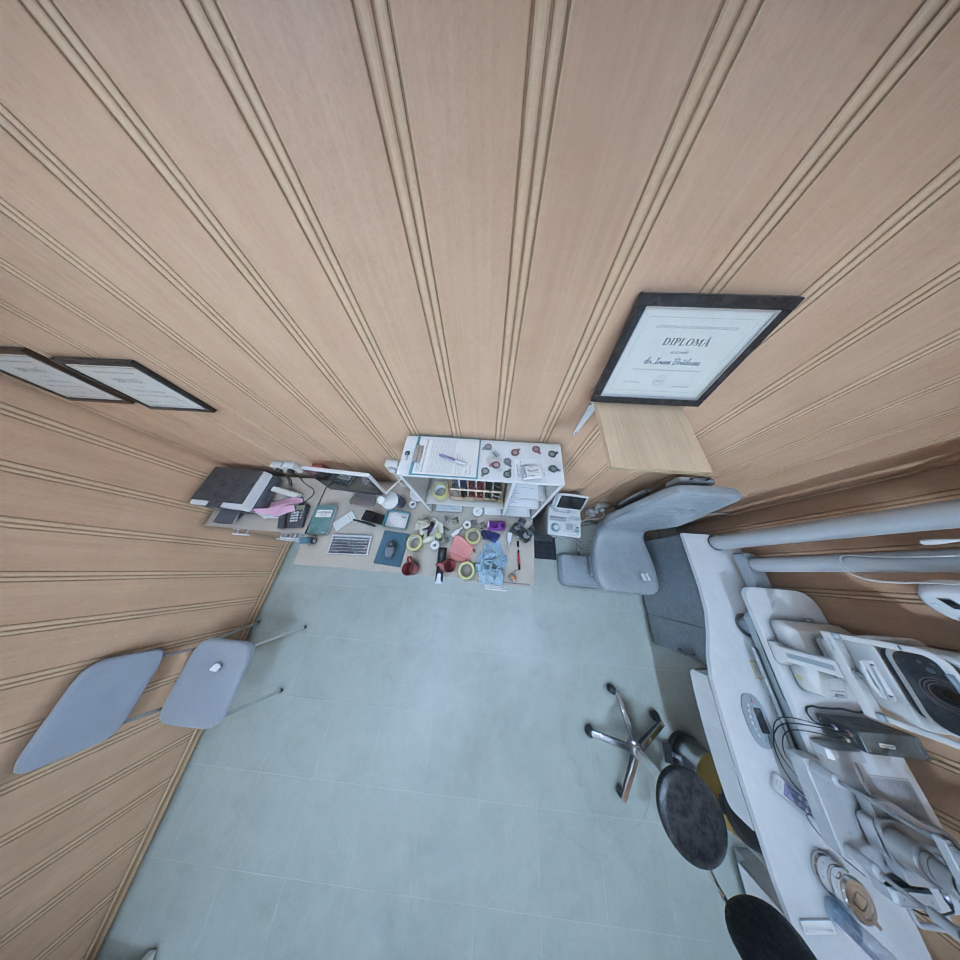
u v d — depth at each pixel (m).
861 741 0.841
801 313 0.461
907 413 0.679
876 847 0.777
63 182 0.373
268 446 1.231
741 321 0.469
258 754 1.450
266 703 1.567
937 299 0.424
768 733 1.042
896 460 0.904
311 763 1.429
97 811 1.102
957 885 0.652
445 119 0.292
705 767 1.232
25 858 0.929
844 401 0.656
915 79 0.248
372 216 0.380
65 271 0.496
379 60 0.261
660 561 1.680
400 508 1.477
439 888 1.208
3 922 0.893
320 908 1.182
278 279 0.478
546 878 1.221
